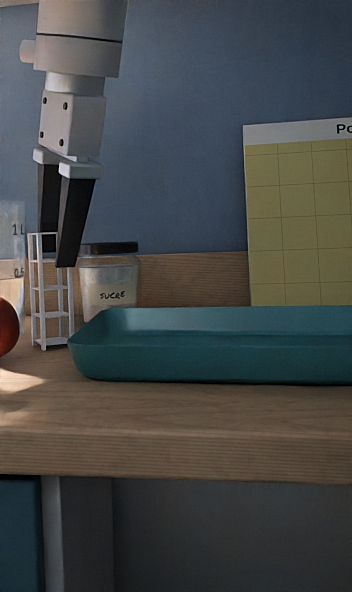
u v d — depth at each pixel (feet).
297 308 1.957
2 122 2.686
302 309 1.953
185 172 2.573
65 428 1.125
